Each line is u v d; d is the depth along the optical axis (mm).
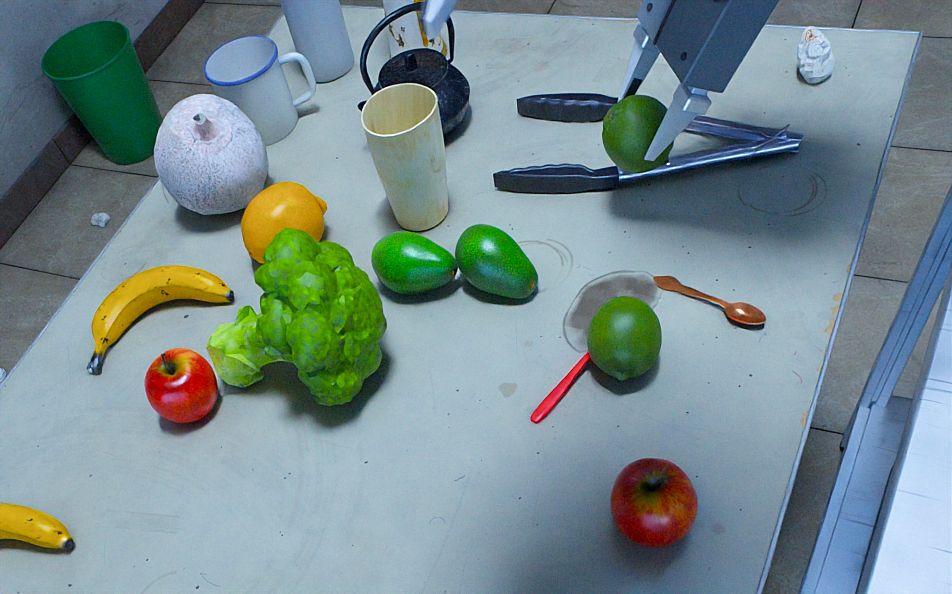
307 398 776
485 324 776
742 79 866
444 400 744
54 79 2069
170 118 847
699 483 655
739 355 705
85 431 812
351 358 702
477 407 733
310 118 981
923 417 623
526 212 836
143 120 2212
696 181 810
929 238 1061
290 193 814
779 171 795
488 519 677
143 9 2446
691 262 763
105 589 719
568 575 640
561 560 647
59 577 734
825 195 770
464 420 729
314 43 966
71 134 2332
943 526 581
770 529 625
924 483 598
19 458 812
